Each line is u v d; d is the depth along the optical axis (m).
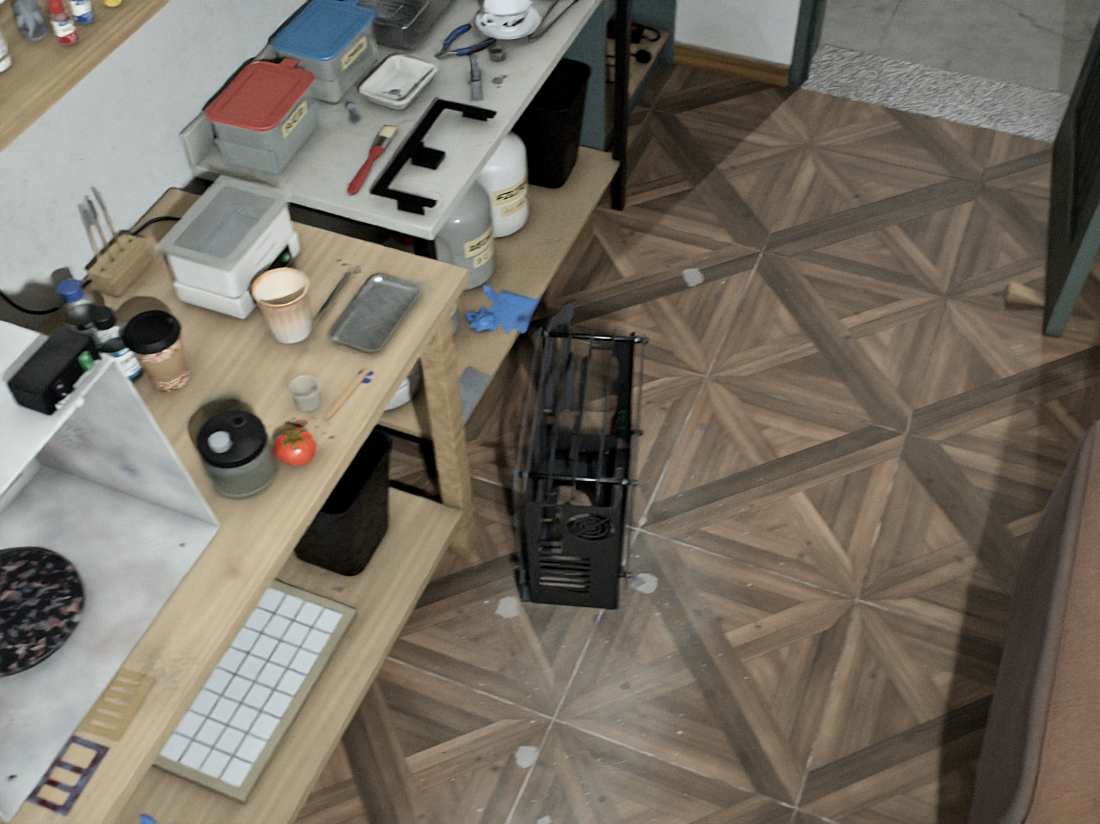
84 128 1.948
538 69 2.395
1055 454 2.764
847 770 2.287
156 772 2.114
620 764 2.300
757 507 2.680
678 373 2.938
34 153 1.861
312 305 1.978
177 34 2.099
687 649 2.456
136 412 1.536
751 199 3.349
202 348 1.919
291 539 1.692
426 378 2.177
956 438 2.798
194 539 1.680
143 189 2.133
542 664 2.438
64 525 1.698
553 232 3.020
